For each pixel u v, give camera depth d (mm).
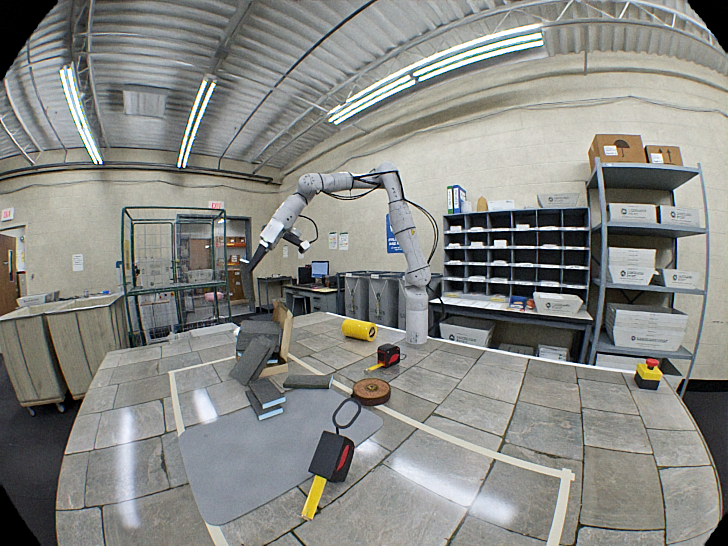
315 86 2337
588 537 113
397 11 1225
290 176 4676
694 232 620
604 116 1218
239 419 429
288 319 671
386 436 412
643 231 1015
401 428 435
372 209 3225
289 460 334
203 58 1413
